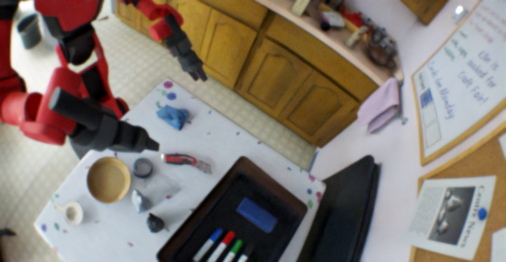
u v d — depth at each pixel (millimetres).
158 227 526
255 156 794
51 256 801
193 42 1598
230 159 757
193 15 1415
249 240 629
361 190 759
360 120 1129
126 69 1651
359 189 776
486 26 399
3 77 248
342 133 1537
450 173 437
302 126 1689
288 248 662
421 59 919
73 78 273
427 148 594
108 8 1955
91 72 686
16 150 966
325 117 1524
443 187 435
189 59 774
